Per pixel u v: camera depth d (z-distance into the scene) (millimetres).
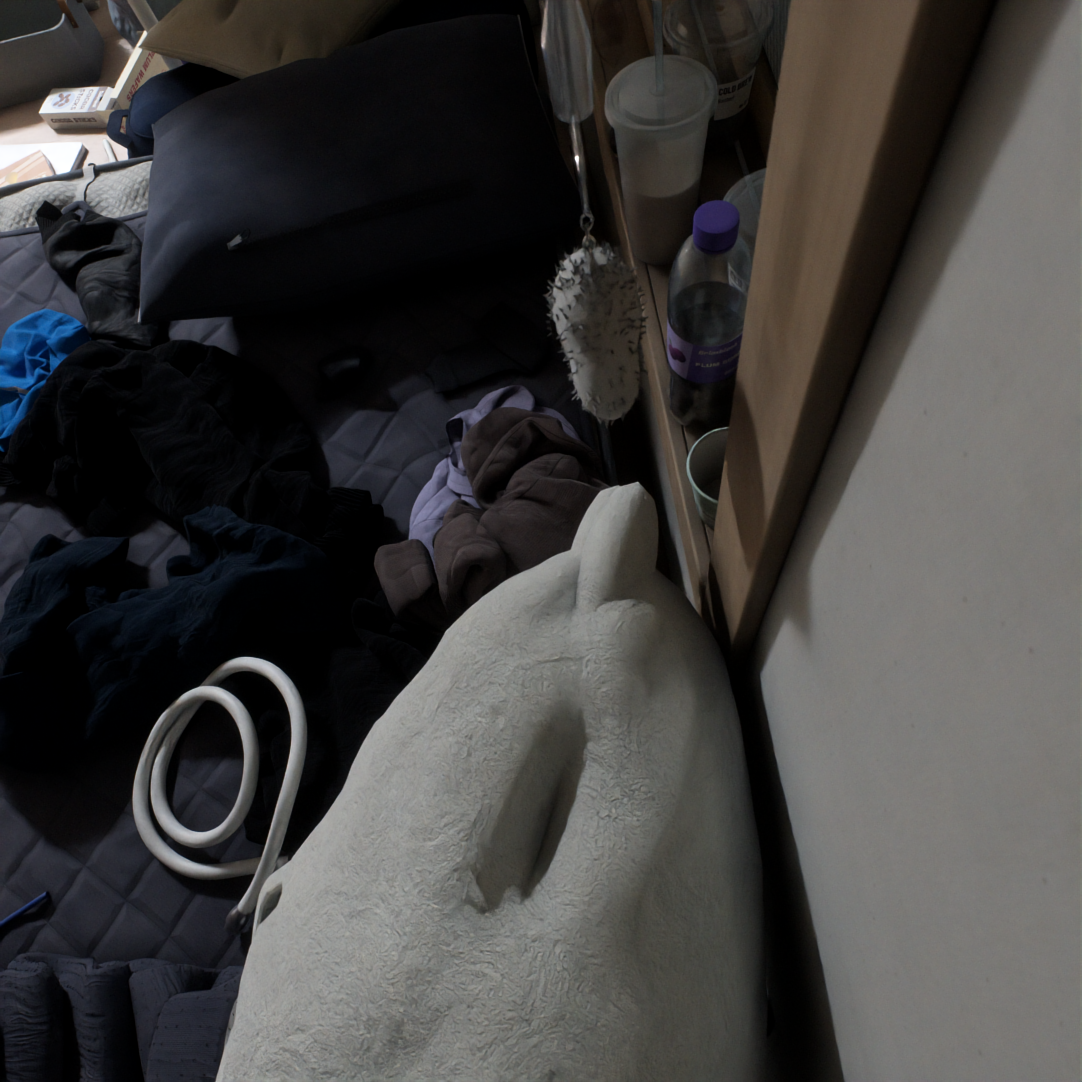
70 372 1114
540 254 1203
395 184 1101
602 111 912
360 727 858
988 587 186
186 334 1230
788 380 277
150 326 1218
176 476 1043
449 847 492
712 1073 464
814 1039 548
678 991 461
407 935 485
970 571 194
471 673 528
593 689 497
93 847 923
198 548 1024
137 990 763
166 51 1505
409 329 1176
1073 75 128
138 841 921
